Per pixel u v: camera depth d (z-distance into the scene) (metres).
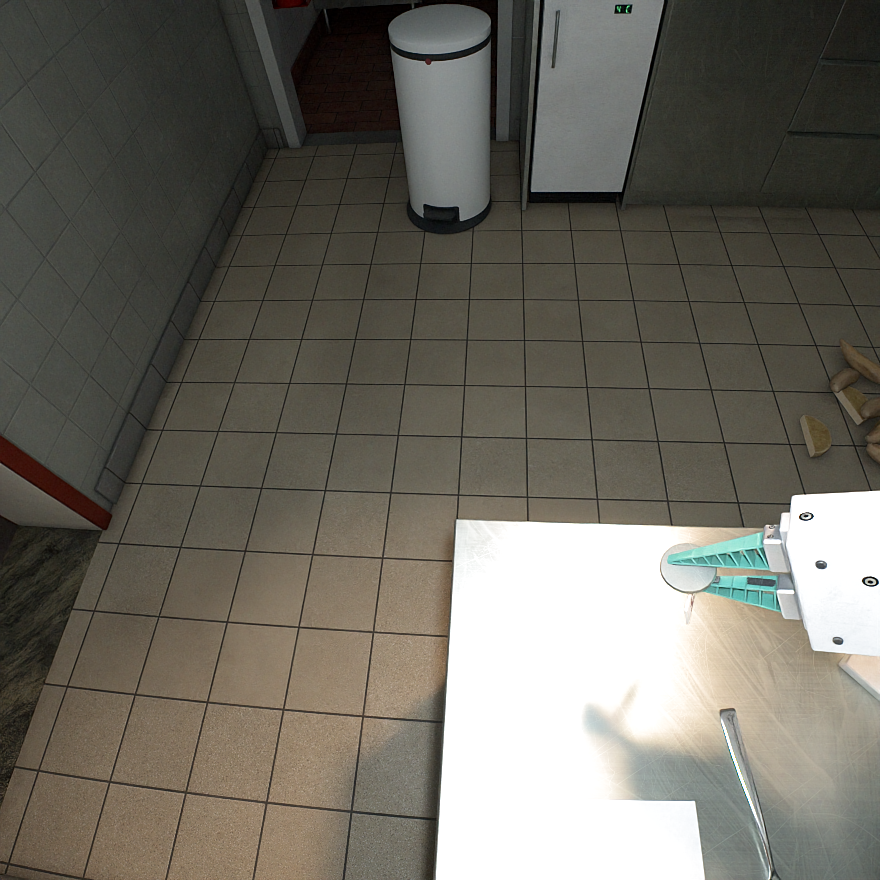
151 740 1.258
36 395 1.314
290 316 1.988
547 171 2.066
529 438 1.643
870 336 1.772
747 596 0.373
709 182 2.038
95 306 1.513
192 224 2.004
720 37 1.608
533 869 0.439
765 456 1.558
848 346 1.679
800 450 1.561
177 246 1.913
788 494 1.490
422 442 1.660
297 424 1.726
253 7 2.089
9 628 1.424
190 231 1.993
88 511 1.489
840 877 0.417
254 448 1.688
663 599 0.553
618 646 0.532
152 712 1.292
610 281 1.979
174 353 1.901
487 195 2.196
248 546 1.514
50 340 1.353
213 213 2.155
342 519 1.540
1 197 1.182
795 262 1.980
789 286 1.916
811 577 0.308
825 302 1.865
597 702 0.506
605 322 1.873
